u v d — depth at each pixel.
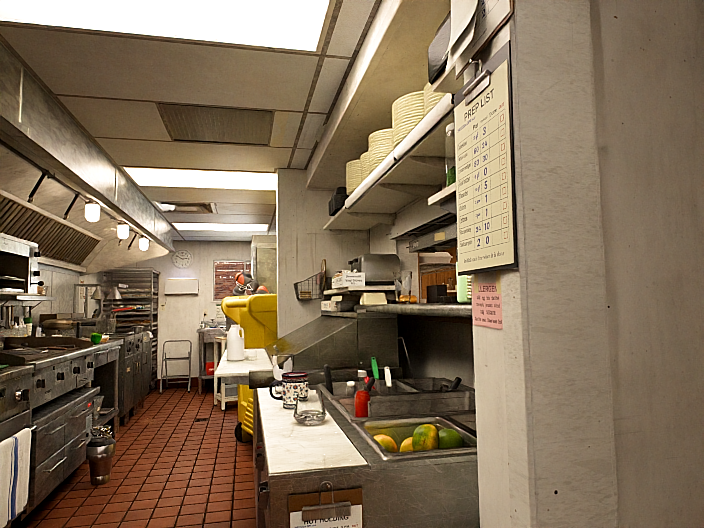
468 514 1.065
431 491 1.050
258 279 6.143
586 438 0.808
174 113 2.628
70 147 2.647
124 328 7.140
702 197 1.011
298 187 3.715
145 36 1.863
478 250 0.933
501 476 0.892
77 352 3.305
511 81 0.829
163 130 2.844
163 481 3.416
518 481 0.814
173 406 6.013
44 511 2.944
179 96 2.396
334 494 0.998
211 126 2.822
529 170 0.823
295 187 3.710
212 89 2.320
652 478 0.933
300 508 0.980
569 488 0.794
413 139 1.598
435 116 1.409
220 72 2.154
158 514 2.870
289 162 3.542
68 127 2.617
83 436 3.435
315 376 2.193
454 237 2.221
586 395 0.814
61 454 3.024
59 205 4.248
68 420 3.144
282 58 2.053
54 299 4.617
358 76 1.977
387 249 3.163
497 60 0.872
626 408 0.932
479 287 0.972
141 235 5.740
